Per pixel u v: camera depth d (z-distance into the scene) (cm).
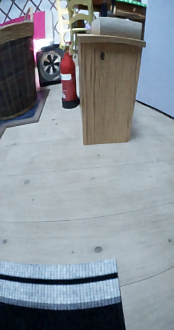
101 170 56.4
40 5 230.1
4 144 68.6
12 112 81.7
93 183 52.4
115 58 43.5
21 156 62.1
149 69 80.6
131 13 113.7
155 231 39.9
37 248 37.1
